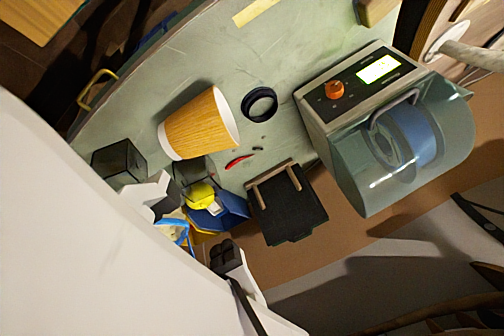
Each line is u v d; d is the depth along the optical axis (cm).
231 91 32.3
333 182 66.2
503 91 50.3
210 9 20.7
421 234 48.2
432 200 49.6
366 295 49.4
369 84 28.8
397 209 53.7
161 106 29.8
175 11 58.0
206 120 25.6
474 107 51.8
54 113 88.5
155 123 32.0
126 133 31.2
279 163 57.9
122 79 24.7
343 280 53.9
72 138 28.2
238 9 21.8
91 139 29.1
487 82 52.6
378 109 23.7
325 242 60.5
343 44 30.7
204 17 21.3
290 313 56.9
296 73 33.4
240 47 26.3
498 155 45.6
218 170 50.3
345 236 58.3
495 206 42.6
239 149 46.2
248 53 27.5
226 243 11.6
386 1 23.0
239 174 55.5
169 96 28.9
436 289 42.1
